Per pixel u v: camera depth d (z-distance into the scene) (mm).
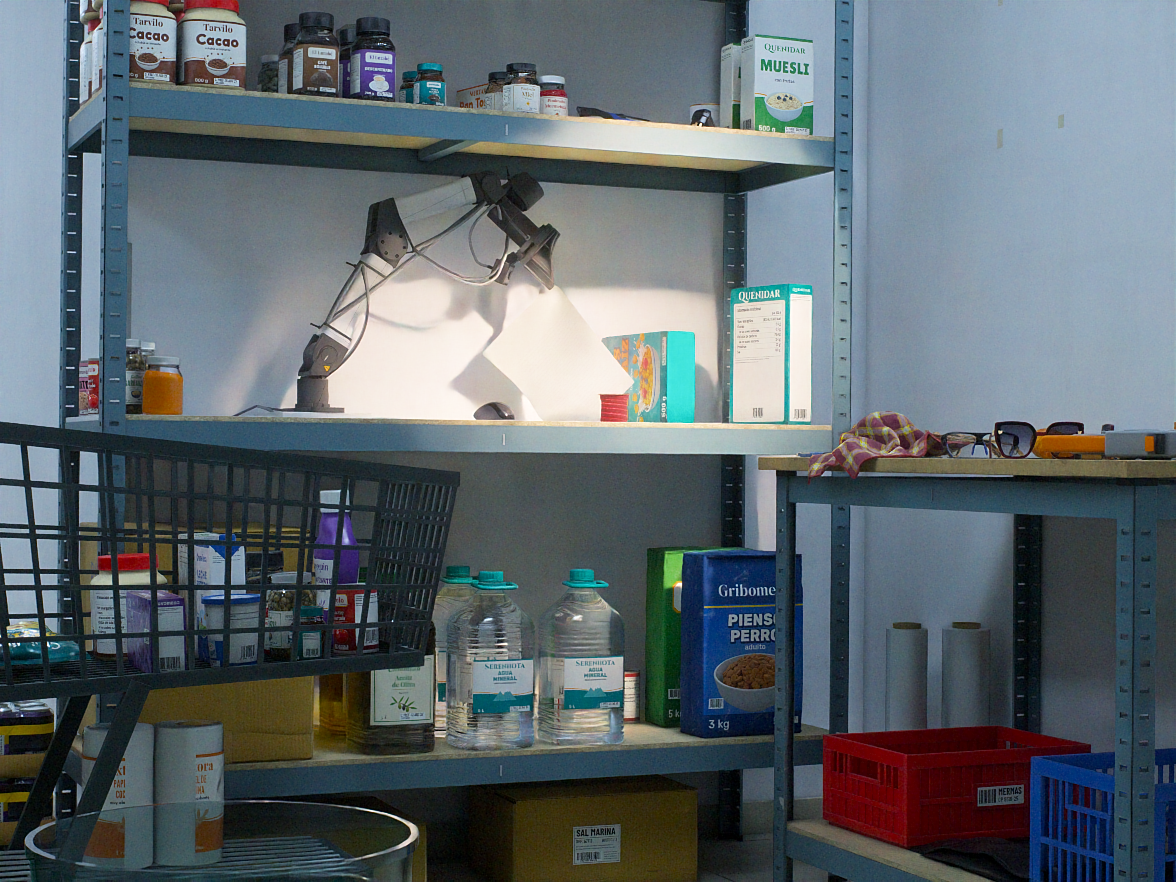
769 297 4195
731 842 4532
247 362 4183
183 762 3241
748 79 4105
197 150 4106
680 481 4567
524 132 3859
